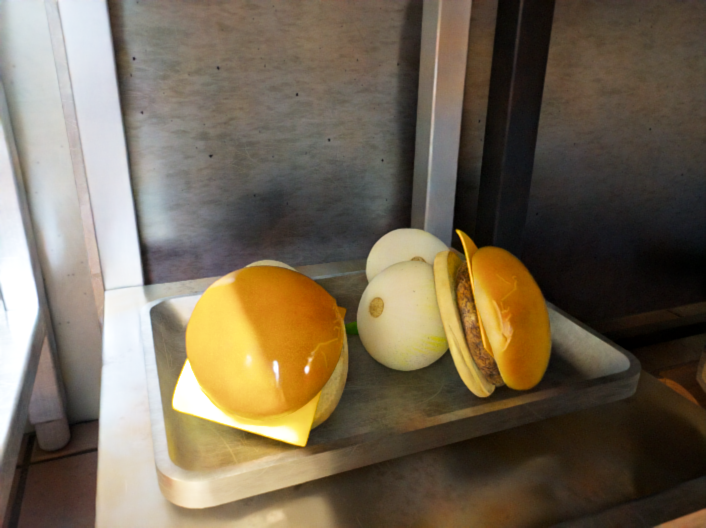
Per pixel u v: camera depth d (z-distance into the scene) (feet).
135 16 1.887
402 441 1.097
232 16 1.992
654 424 1.306
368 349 1.365
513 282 1.167
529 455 1.201
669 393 1.421
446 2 2.007
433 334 1.294
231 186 2.199
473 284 1.192
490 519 1.041
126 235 1.893
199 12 1.951
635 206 2.998
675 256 3.244
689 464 1.187
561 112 2.624
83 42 1.660
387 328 1.298
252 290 1.129
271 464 1.004
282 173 2.255
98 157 1.780
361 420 1.231
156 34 1.927
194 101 2.044
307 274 2.077
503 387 1.356
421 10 2.225
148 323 1.476
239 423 1.114
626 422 1.311
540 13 2.021
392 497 1.086
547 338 1.207
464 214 2.632
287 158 2.241
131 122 1.994
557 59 2.519
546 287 2.973
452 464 1.172
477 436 1.168
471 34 2.334
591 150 2.762
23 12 1.777
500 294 1.142
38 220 1.998
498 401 1.186
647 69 2.712
